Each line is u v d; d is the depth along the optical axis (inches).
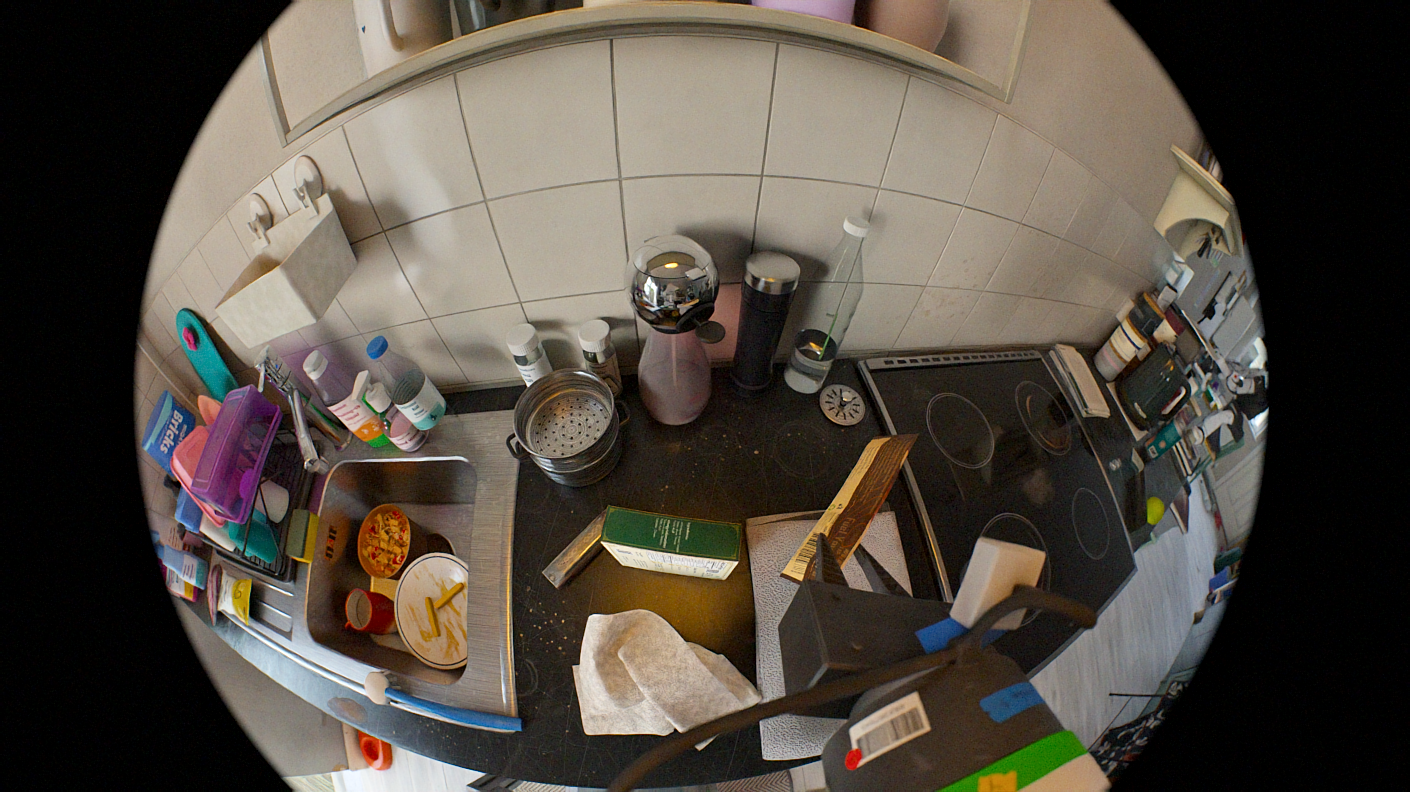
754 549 16.68
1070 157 11.39
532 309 18.33
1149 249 15.96
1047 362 26.69
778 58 9.80
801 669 5.40
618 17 5.06
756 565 16.26
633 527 12.85
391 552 18.92
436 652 15.16
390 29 3.55
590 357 21.26
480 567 15.65
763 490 19.21
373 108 7.56
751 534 17.12
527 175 12.47
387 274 14.13
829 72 10.21
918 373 23.81
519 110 10.11
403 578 17.29
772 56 9.72
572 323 19.65
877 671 3.66
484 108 9.60
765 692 12.66
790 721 11.46
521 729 10.65
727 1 7.95
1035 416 21.90
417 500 23.15
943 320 23.23
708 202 15.01
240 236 7.71
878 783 2.50
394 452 18.98
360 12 2.88
